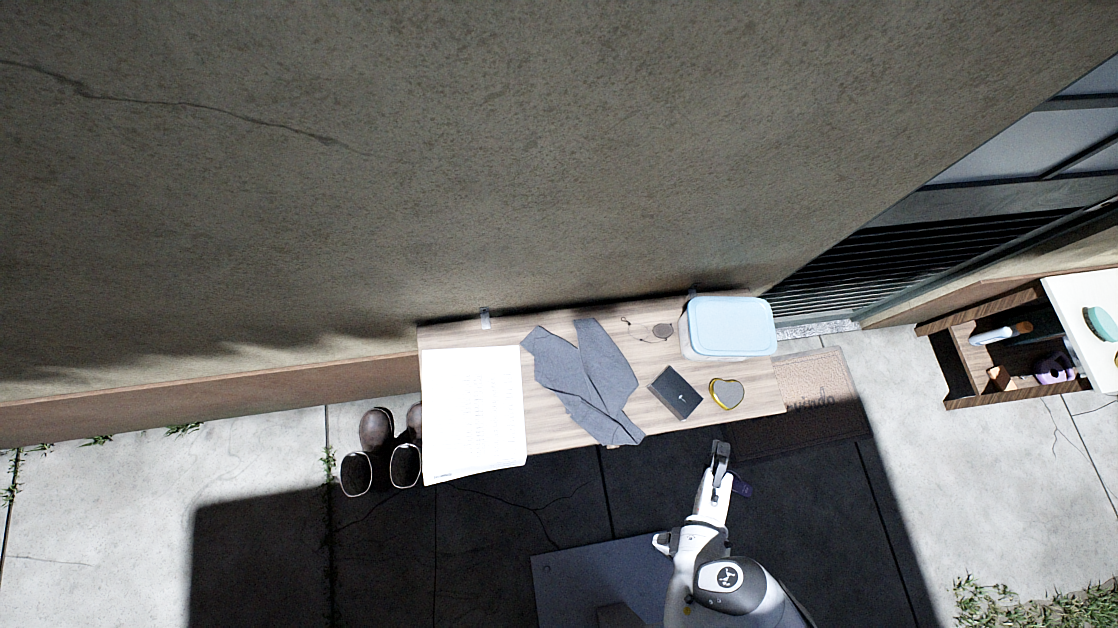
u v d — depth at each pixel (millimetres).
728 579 689
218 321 893
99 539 1535
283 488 1644
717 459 876
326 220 633
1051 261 1508
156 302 778
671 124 560
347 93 442
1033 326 1861
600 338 1085
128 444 1627
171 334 915
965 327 1985
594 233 798
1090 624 1823
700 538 792
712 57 472
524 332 1086
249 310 868
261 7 354
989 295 1812
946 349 2137
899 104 595
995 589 1830
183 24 357
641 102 517
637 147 592
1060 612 1841
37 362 940
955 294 1692
